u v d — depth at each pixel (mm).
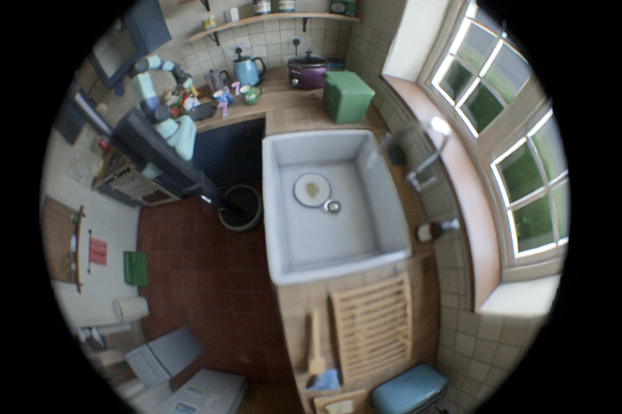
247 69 633
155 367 329
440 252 425
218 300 1159
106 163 628
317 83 678
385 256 469
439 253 430
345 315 385
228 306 1148
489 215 303
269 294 1208
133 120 203
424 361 299
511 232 213
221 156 985
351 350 357
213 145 861
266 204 523
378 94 637
